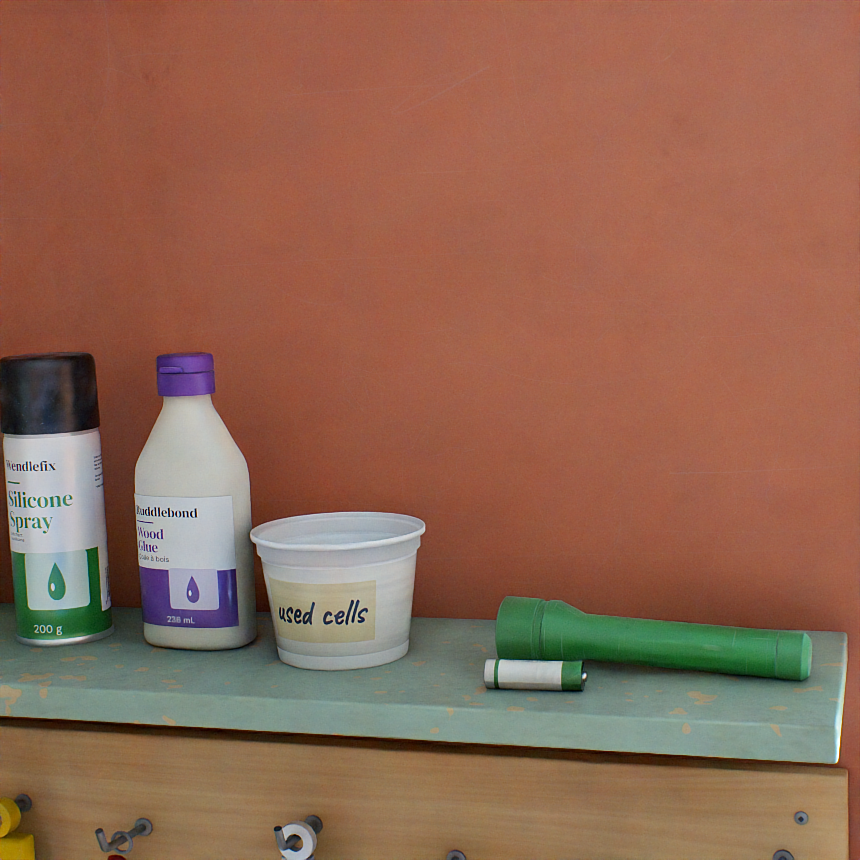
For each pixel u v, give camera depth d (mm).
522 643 795
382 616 815
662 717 716
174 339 949
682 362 863
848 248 831
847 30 817
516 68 869
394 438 917
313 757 939
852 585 853
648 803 883
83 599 890
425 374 907
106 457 973
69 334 969
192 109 927
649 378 870
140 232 946
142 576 873
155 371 955
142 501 864
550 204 873
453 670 807
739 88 836
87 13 938
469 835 916
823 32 820
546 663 762
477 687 775
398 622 825
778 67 829
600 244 868
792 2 823
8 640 905
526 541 902
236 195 926
